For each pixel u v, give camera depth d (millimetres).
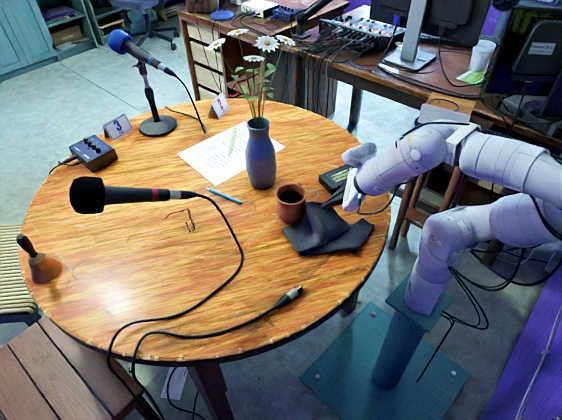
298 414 1364
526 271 1782
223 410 1024
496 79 1246
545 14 1106
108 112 2879
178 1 4630
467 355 1503
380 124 2690
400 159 663
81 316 823
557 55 1148
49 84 3235
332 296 848
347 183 855
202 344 774
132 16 3862
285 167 1175
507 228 649
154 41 3856
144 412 1068
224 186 1117
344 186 868
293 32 2069
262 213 1036
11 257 1327
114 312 829
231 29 2031
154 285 877
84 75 3341
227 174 1155
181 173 1163
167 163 1200
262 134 981
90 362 1054
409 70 1631
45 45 3390
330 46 1825
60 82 3256
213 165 1187
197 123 1361
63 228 1010
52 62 3536
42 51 3394
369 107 2856
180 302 844
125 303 845
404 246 1904
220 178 1142
